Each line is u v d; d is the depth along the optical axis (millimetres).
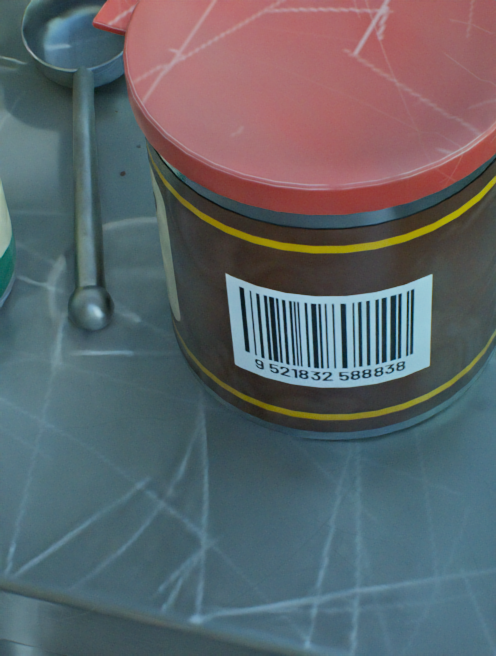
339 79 498
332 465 563
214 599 537
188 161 486
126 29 514
